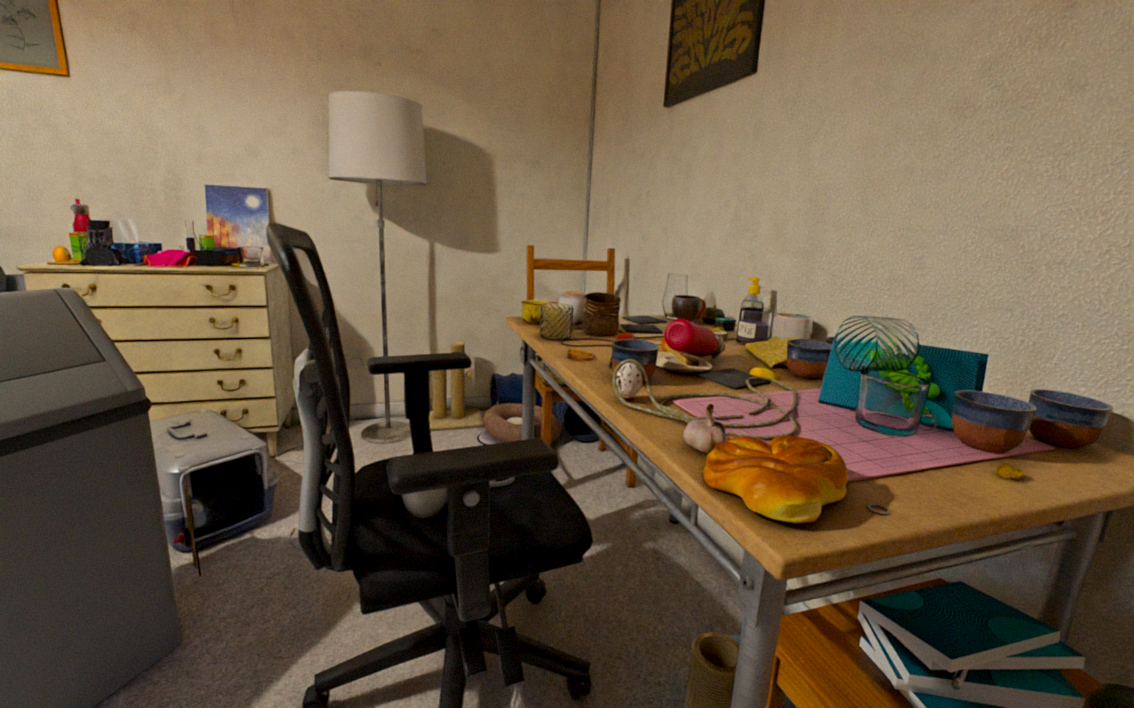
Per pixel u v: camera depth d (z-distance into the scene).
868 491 0.593
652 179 2.116
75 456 0.983
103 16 2.016
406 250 2.568
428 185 2.531
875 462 0.661
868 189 1.159
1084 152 0.797
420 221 2.557
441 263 2.636
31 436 0.912
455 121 2.503
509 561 0.908
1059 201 0.828
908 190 1.070
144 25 2.061
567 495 1.118
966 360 0.801
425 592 0.853
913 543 0.512
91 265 1.844
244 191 2.276
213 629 1.293
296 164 2.335
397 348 2.664
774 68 1.430
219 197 2.247
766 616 0.556
